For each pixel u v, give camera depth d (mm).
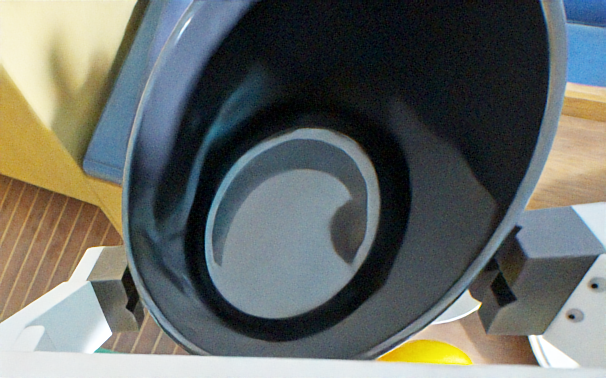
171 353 1179
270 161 140
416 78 93
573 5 580
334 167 133
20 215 1379
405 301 83
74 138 781
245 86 109
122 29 778
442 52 81
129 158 83
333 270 138
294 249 142
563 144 344
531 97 62
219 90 102
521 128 64
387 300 97
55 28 629
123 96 779
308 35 95
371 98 111
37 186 1370
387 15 84
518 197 61
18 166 1172
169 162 99
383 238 129
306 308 143
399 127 110
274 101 123
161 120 88
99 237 1283
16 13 556
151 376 55
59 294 91
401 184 120
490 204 69
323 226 137
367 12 85
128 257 86
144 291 87
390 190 126
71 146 783
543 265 62
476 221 72
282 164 139
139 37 784
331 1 85
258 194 143
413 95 97
